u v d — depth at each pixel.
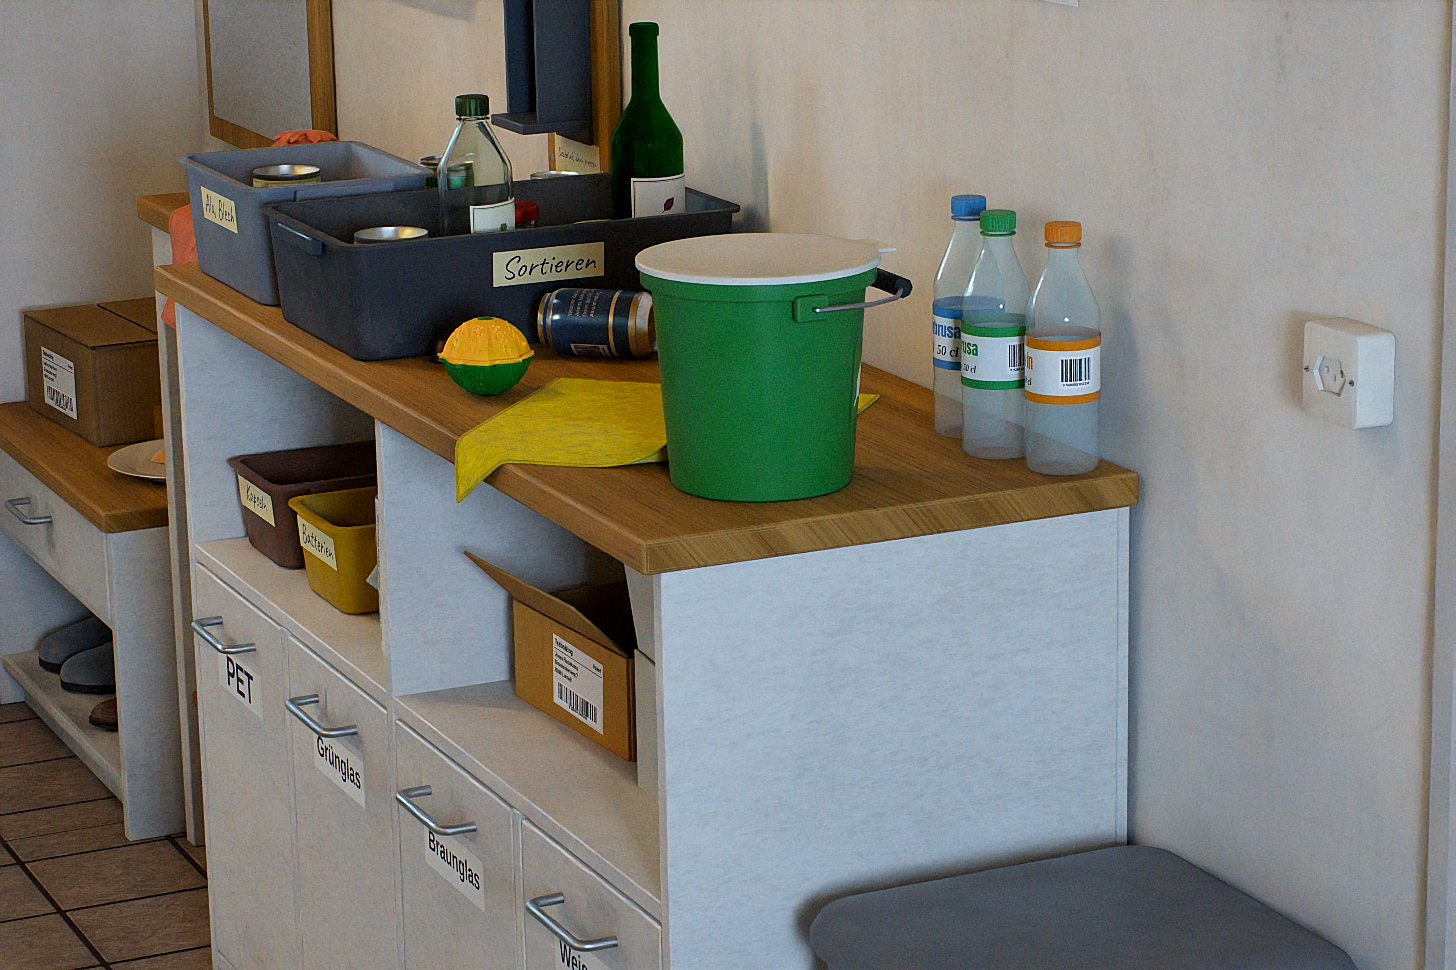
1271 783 3.018
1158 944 2.895
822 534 3.020
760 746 3.050
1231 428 3.007
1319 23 2.822
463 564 3.639
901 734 3.106
